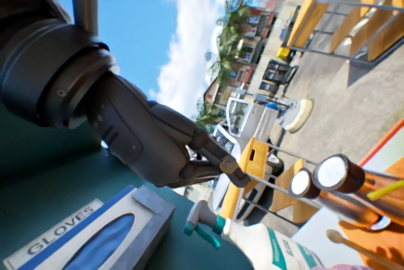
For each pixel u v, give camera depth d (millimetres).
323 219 260
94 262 183
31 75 53
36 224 253
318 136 1951
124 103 76
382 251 161
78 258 181
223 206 1289
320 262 230
